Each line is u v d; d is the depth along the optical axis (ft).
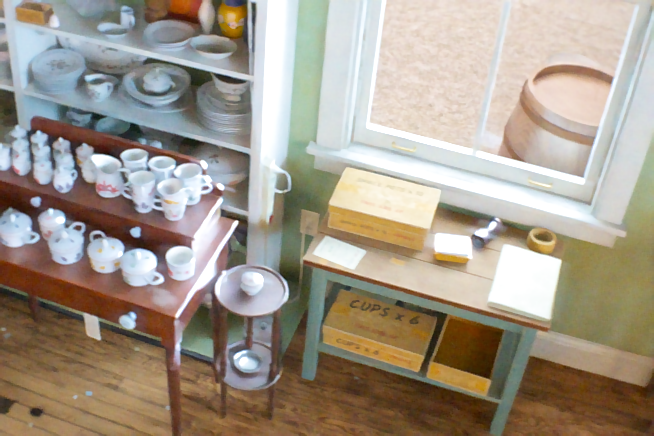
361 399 10.876
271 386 10.073
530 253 10.068
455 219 10.526
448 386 10.328
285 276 12.266
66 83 10.347
